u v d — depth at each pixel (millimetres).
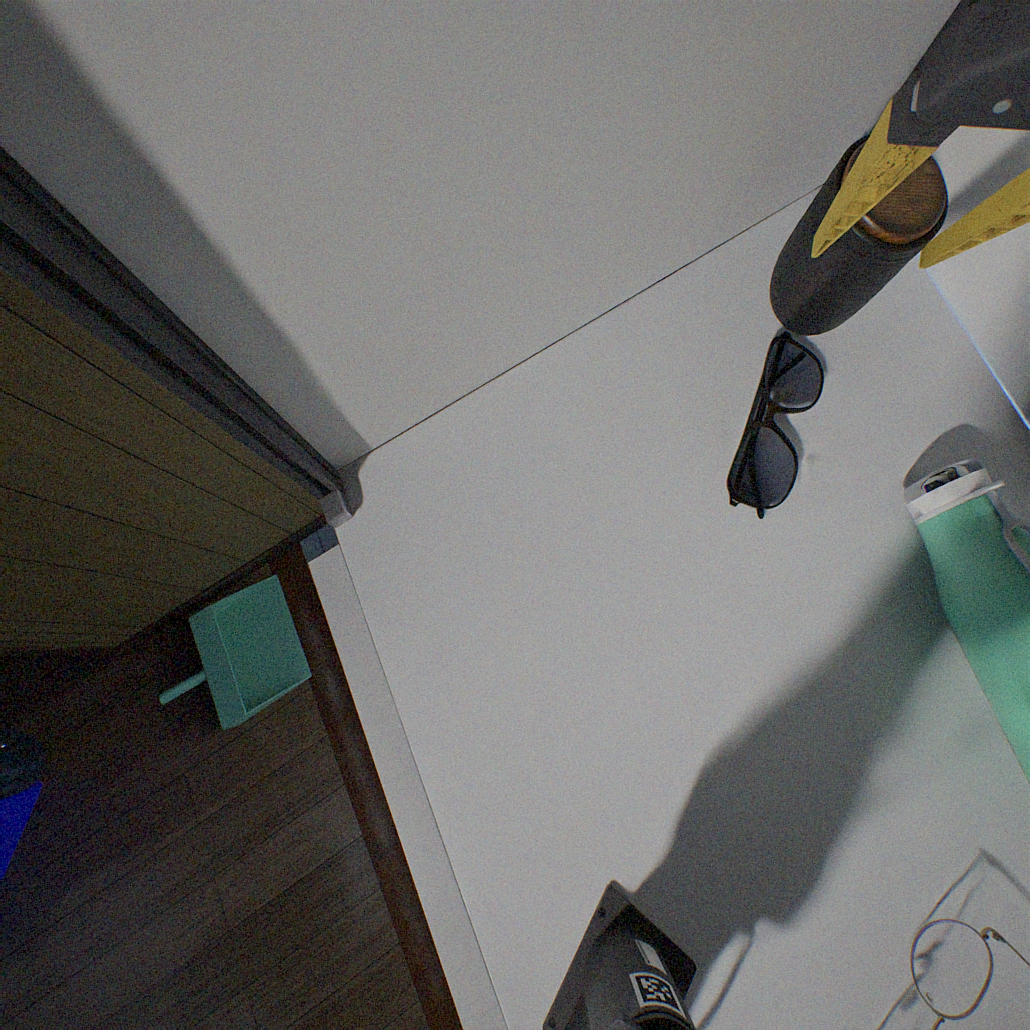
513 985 339
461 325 337
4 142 143
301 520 1088
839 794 360
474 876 352
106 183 164
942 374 423
